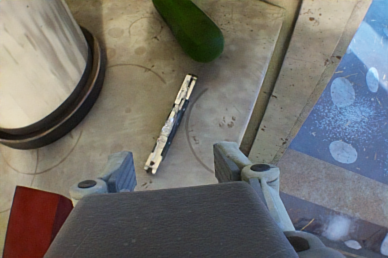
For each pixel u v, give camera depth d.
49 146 0.299
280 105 0.608
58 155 0.294
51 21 0.231
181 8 0.325
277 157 0.864
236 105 0.316
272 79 0.574
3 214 0.263
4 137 0.282
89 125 0.309
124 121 0.310
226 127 0.305
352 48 1.516
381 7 1.713
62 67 0.263
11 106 0.244
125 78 0.335
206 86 0.327
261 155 0.858
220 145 0.157
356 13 0.355
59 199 0.222
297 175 1.194
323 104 1.349
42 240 0.205
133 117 0.312
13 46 0.203
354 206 1.118
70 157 0.293
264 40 0.358
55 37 0.242
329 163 1.215
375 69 1.448
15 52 0.208
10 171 0.286
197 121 0.308
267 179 0.111
